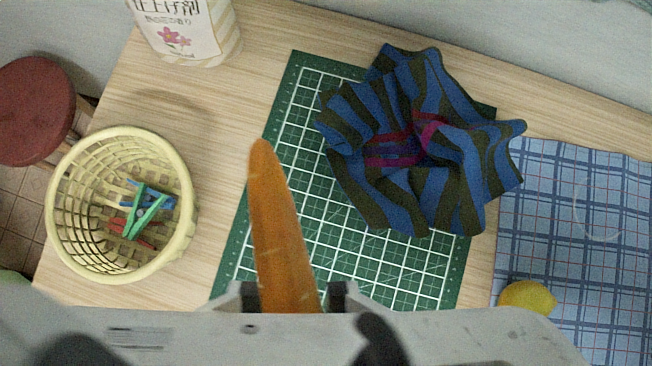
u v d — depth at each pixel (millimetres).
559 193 531
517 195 529
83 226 507
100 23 808
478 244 515
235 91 550
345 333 156
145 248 500
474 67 567
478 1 481
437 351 145
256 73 557
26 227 1328
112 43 892
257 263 207
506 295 468
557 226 521
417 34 578
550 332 147
